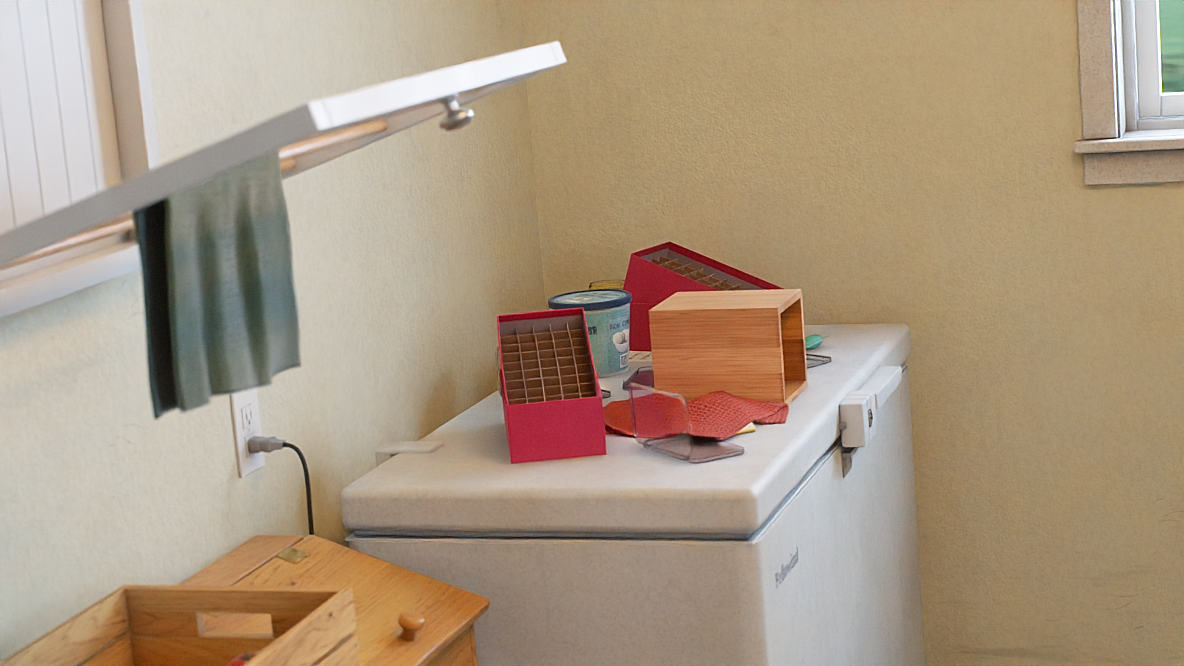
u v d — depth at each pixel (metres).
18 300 2.459
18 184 2.532
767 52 3.973
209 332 2.159
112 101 2.727
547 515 2.988
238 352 2.196
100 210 2.011
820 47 3.943
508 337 3.330
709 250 4.076
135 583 2.778
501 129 3.996
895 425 3.789
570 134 4.114
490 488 3.016
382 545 3.071
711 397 3.272
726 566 2.924
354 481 3.386
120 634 2.692
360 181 3.428
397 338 3.547
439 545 3.045
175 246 2.091
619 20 4.044
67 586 2.633
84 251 2.660
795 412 3.304
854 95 3.941
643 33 4.035
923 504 4.046
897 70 3.910
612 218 4.120
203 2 2.972
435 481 3.073
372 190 3.469
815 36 3.942
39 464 2.583
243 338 2.213
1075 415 3.932
